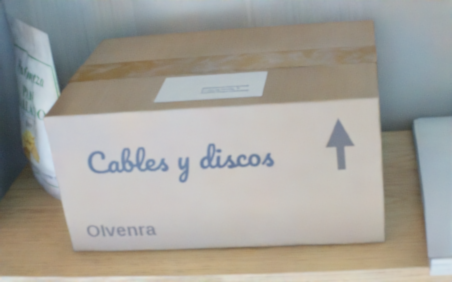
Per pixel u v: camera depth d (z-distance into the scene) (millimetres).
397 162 968
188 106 795
